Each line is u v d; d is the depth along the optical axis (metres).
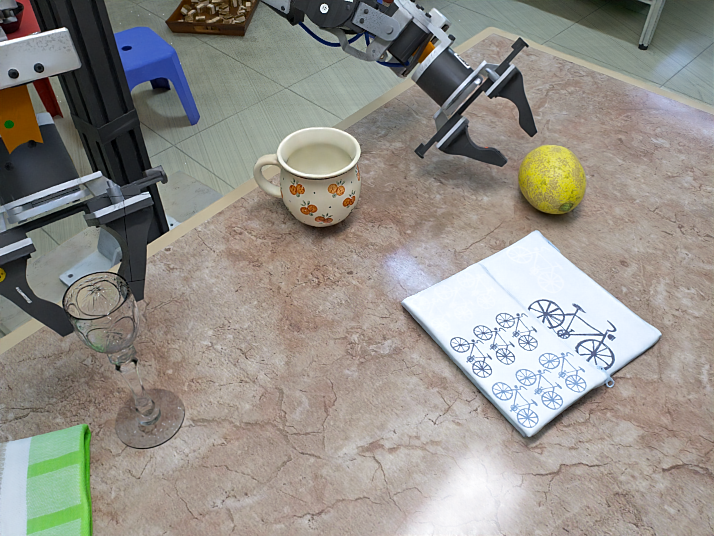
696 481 0.545
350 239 0.745
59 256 1.151
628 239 0.748
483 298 0.664
